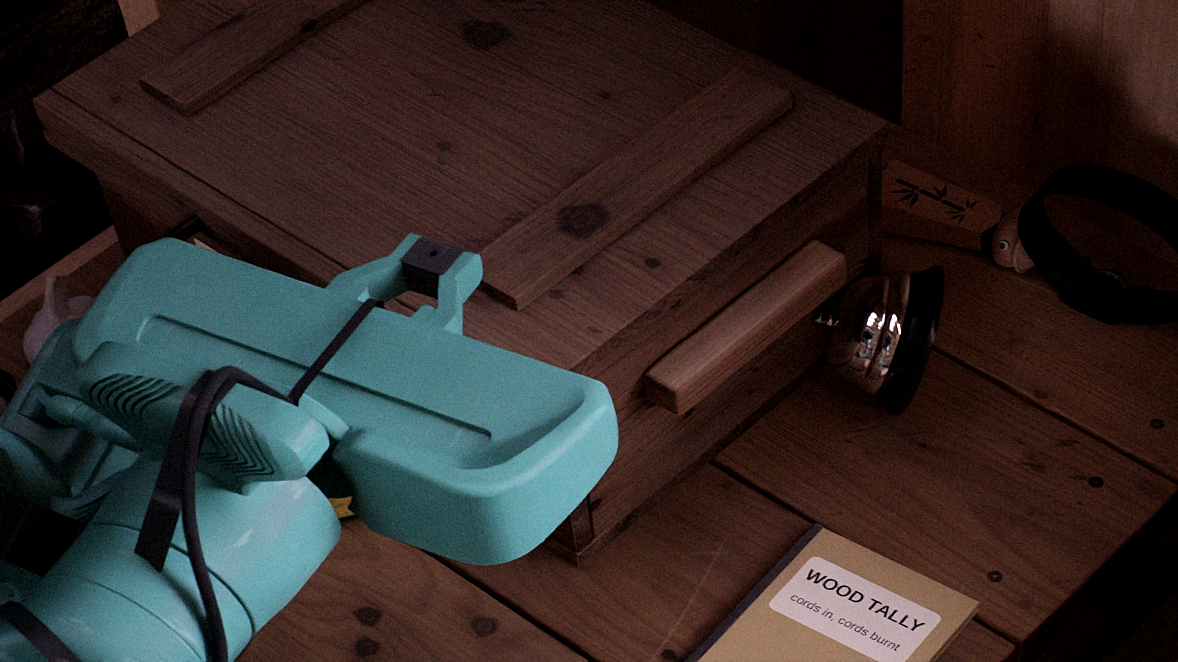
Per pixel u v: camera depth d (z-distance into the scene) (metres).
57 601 0.821
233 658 0.854
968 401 1.278
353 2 1.274
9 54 1.370
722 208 1.162
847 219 1.227
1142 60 1.383
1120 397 1.273
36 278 1.407
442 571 1.227
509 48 1.249
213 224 1.193
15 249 1.529
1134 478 1.236
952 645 1.176
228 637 0.841
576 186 1.163
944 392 1.284
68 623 0.814
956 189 1.352
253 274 0.939
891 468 1.252
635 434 1.188
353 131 1.215
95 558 0.832
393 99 1.229
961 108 1.392
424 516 0.876
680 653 1.184
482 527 0.868
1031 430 1.262
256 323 0.922
